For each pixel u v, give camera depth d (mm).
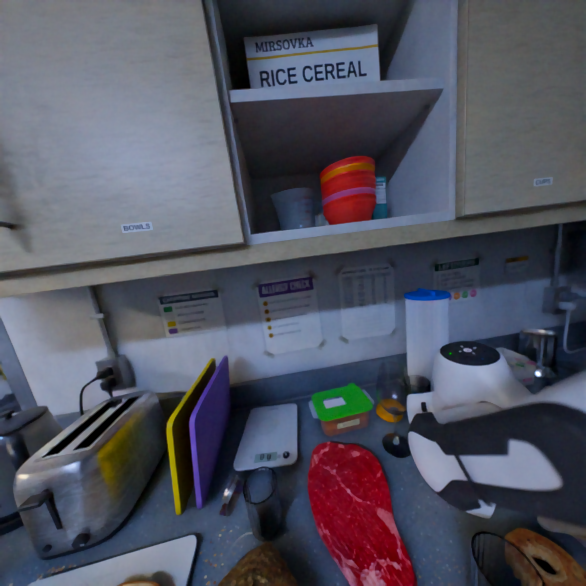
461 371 277
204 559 354
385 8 419
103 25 274
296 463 505
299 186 632
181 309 674
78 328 653
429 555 324
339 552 329
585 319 861
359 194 390
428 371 621
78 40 273
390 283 738
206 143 310
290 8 398
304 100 347
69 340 656
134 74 286
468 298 781
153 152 305
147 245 325
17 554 397
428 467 235
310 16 415
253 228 444
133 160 304
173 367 708
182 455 418
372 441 537
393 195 549
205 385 565
